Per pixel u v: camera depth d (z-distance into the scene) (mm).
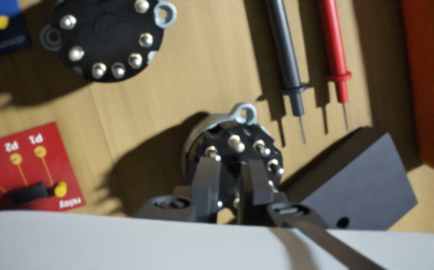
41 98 196
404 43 236
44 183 206
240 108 200
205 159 135
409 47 227
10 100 192
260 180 112
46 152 203
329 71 229
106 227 60
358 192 232
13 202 202
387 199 240
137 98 208
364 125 246
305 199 223
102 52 162
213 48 209
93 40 160
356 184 230
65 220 63
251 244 55
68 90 198
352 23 223
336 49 213
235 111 199
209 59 211
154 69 205
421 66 222
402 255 52
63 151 205
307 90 229
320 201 226
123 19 160
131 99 207
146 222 66
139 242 54
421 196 278
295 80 212
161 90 210
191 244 54
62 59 159
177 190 126
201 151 186
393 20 229
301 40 219
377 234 64
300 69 224
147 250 50
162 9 179
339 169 226
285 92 214
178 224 66
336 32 210
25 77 191
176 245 53
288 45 206
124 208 224
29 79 191
